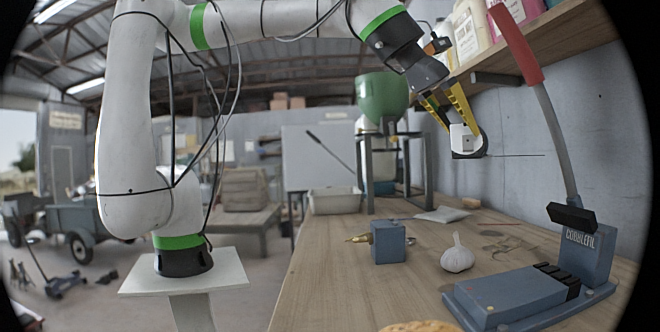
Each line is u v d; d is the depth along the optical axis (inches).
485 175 38.75
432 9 49.28
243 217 143.53
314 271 21.58
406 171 52.52
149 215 18.11
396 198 54.59
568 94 19.44
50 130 235.67
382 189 60.00
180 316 24.22
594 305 9.33
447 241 25.84
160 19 18.95
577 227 11.16
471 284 13.40
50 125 234.46
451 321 12.58
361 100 44.83
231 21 22.31
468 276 17.54
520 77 27.15
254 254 136.33
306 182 108.38
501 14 10.74
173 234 23.37
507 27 10.86
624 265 11.48
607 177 15.31
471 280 13.87
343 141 107.03
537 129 25.49
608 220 15.06
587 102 16.94
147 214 17.89
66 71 222.95
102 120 16.05
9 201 116.44
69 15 143.12
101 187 16.04
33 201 124.98
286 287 18.83
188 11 21.93
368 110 44.61
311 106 411.62
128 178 16.54
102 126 15.99
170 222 21.56
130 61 16.35
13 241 109.09
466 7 26.21
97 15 163.06
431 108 21.77
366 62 299.20
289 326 13.81
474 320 11.37
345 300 16.52
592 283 10.20
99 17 166.37
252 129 316.53
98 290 82.90
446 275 18.35
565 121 20.56
